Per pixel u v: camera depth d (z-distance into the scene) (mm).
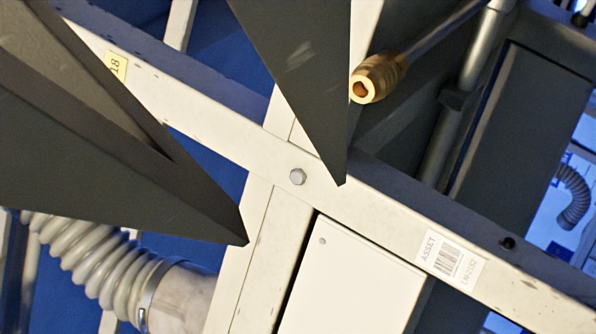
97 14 915
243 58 5785
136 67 880
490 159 1226
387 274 840
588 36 1122
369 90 738
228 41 5526
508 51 1168
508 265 789
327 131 175
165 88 874
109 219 170
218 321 944
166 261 1274
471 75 984
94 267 1286
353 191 827
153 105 886
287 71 161
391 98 930
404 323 850
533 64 1160
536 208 1239
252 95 877
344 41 160
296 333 905
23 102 144
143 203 170
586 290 787
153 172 170
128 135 171
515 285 791
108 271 1283
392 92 938
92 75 175
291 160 843
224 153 870
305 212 859
